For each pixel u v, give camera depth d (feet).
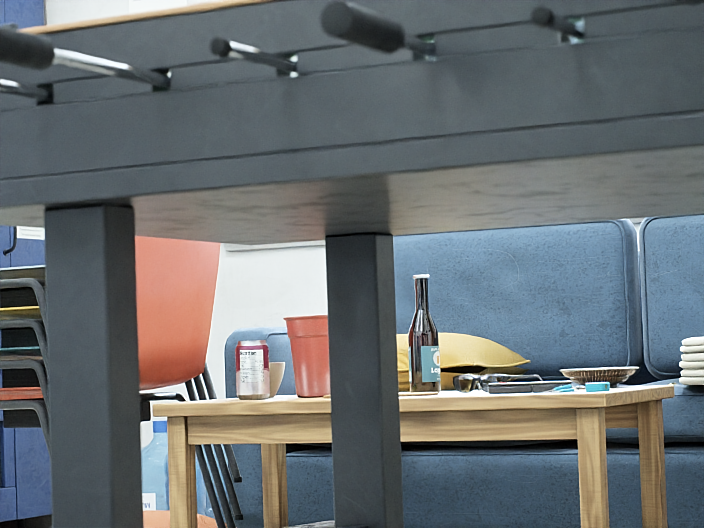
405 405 10.313
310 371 11.222
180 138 5.781
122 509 6.027
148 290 11.718
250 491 13.274
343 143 5.505
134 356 6.145
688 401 11.810
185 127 5.773
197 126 5.752
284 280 16.881
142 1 17.724
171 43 5.809
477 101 5.303
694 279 13.275
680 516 11.827
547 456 12.284
